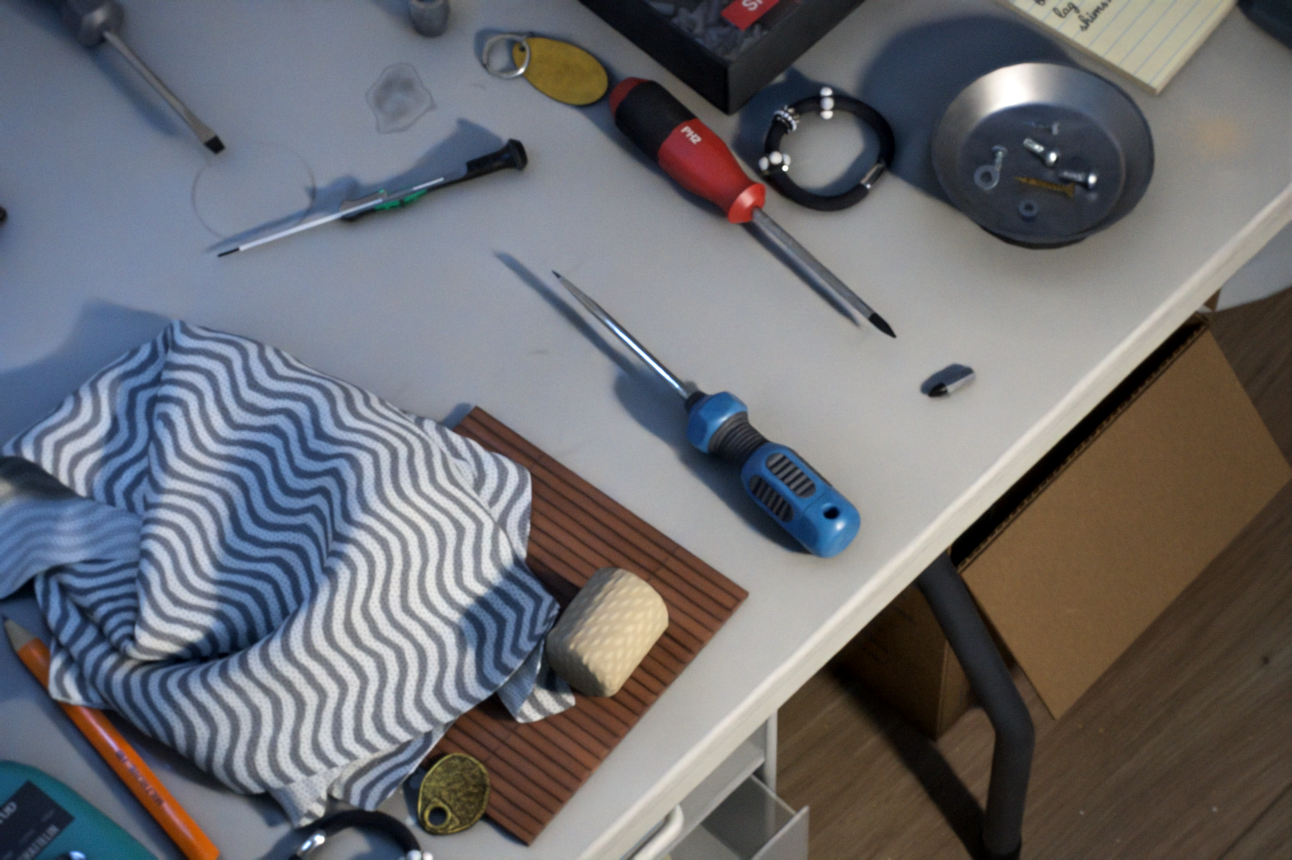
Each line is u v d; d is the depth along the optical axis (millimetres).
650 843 1903
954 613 2193
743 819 2150
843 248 1798
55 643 1685
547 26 1871
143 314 1785
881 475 1731
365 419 1710
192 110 1848
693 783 1685
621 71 1855
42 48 1870
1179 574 2361
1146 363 2455
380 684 1657
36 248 1806
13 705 1677
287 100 1850
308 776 1640
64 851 1606
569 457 1739
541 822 1637
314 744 1645
